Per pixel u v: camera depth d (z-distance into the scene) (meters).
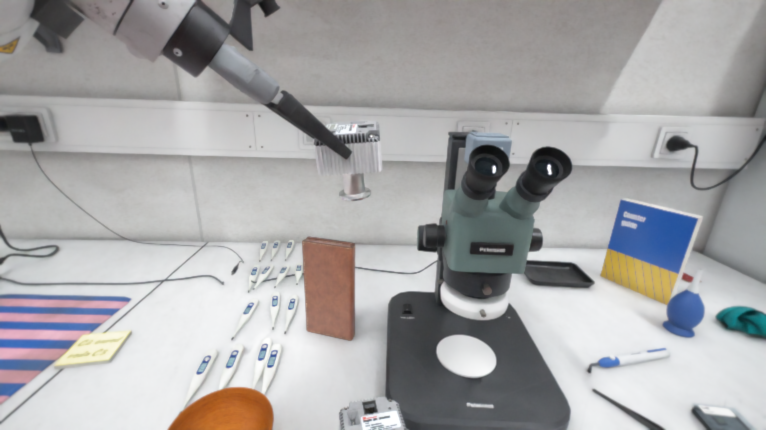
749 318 0.685
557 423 0.454
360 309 0.732
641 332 0.690
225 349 0.607
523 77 0.911
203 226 1.026
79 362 0.562
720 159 0.921
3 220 1.005
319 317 0.639
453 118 0.868
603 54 0.898
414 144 0.887
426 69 0.899
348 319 0.622
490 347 0.586
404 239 1.056
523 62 0.899
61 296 0.742
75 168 0.961
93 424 0.468
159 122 0.854
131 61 0.876
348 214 1.025
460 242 0.445
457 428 0.453
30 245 0.978
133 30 0.255
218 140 0.872
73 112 0.842
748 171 0.964
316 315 0.640
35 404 0.495
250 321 0.683
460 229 0.440
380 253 0.995
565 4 0.858
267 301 0.750
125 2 0.243
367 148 0.367
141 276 0.834
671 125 0.888
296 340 0.634
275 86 0.287
